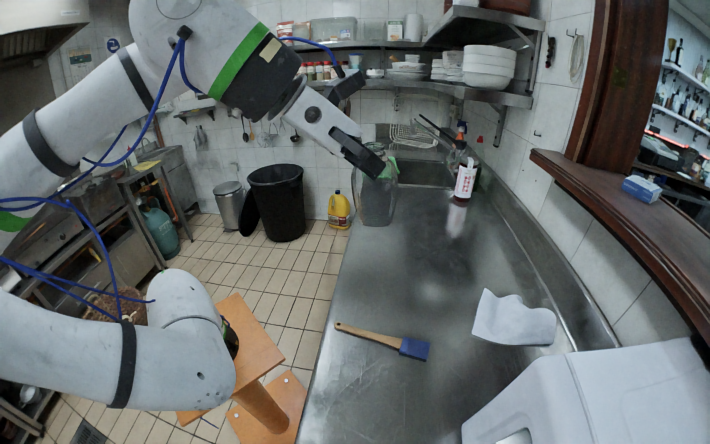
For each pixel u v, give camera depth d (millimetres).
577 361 171
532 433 164
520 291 584
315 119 280
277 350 565
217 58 189
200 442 853
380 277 646
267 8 1461
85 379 165
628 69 320
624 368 152
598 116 408
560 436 127
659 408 107
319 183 2299
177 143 2214
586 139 447
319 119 275
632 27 265
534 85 653
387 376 426
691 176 1196
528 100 678
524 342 452
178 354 275
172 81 249
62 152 196
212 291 1679
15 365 101
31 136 153
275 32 1572
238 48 192
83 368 167
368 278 644
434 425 346
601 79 363
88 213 1113
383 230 828
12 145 137
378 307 565
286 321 1494
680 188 1185
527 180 741
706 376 102
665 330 223
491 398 373
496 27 728
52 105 170
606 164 455
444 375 421
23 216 178
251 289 1711
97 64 1281
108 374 188
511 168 857
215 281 1766
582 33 386
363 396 395
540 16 538
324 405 381
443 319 530
